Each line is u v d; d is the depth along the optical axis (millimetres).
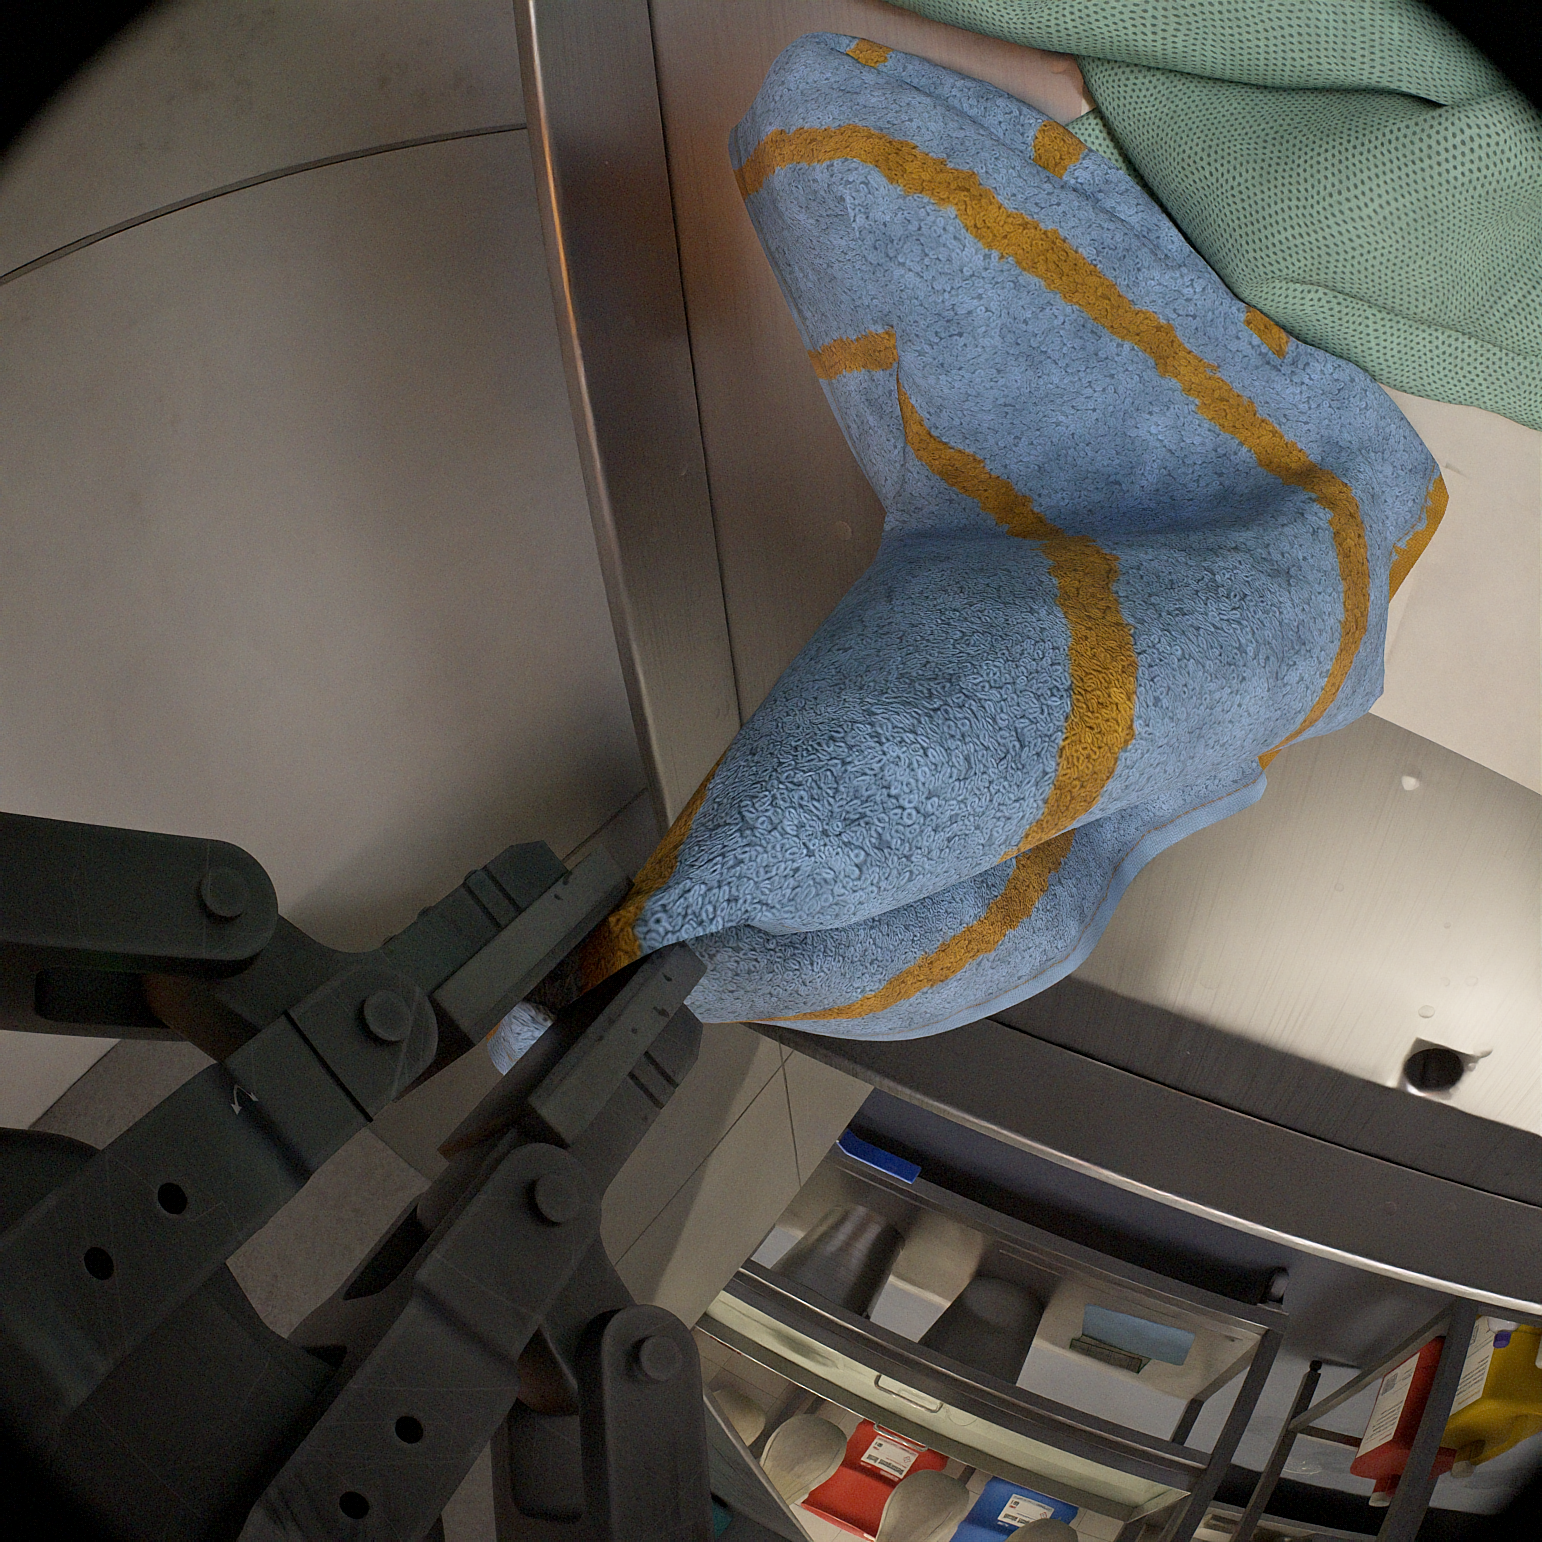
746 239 245
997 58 172
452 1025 87
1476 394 147
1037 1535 1259
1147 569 143
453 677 312
